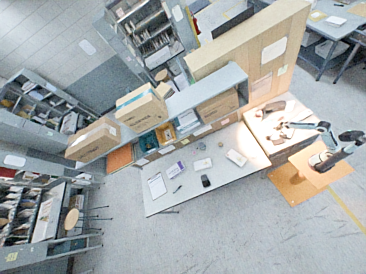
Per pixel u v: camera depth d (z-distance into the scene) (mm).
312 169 1278
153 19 3127
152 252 2358
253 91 1508
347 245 1631
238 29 1135
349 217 1718
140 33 3258
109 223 2890
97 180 3537
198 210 2377
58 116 3718
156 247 2369
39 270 2380
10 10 2462
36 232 2332
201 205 2394
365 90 2236
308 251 1722
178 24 2717
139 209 2780
